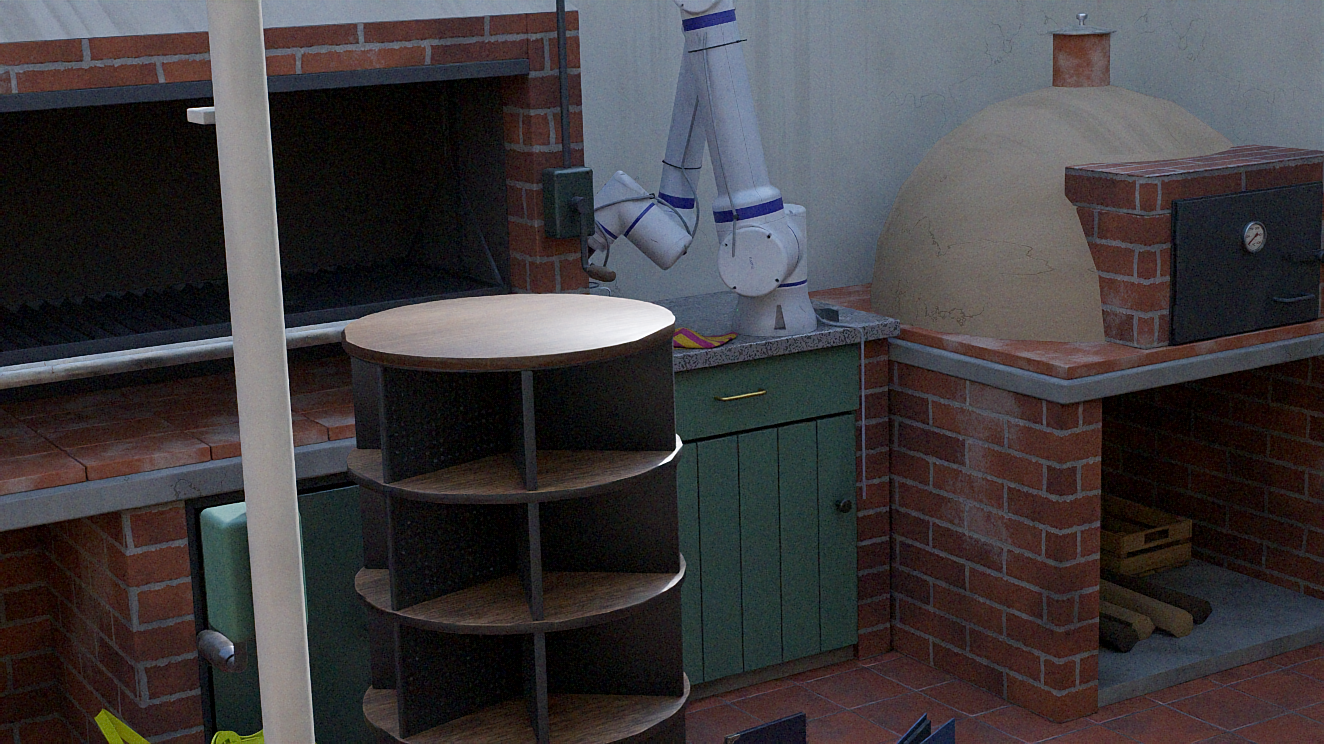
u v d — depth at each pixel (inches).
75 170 168.27
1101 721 181.93
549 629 112.93
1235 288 184.24
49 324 158.50
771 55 208.19
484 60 158.84
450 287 168.39
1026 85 226.48
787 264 177.43
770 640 191.54
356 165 181.13
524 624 112.65
